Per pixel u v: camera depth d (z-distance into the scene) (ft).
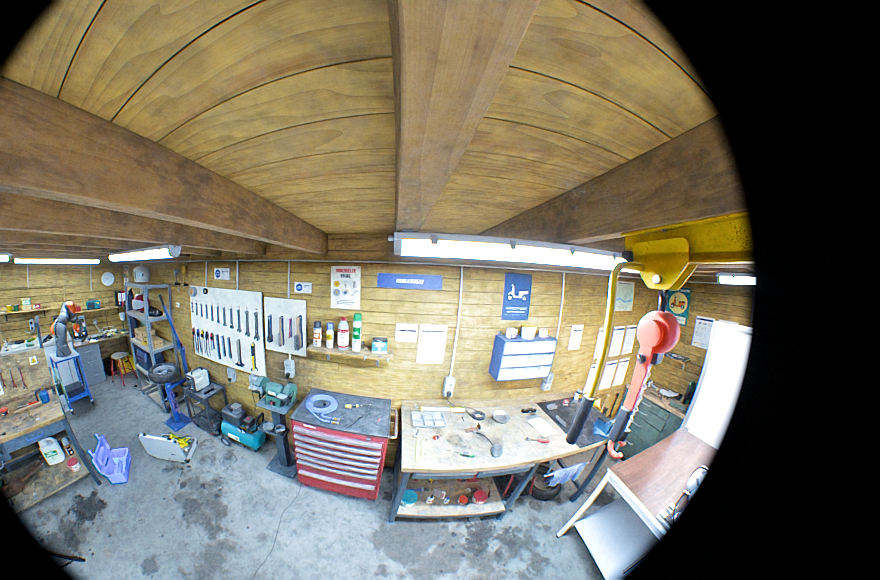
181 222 1.475
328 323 4.868
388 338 4.987
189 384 5.542
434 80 0.291
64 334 3.651
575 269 3.675
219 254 6.032
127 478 2.372
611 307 0.671
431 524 2.834
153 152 0.960
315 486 4.002
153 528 1.505
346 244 5.144
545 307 3.968
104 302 7.316
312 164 1.654
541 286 3.991
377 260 4.983
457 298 4.565
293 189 2.240
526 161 1.130
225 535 2.171
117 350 7.808
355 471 3.556
